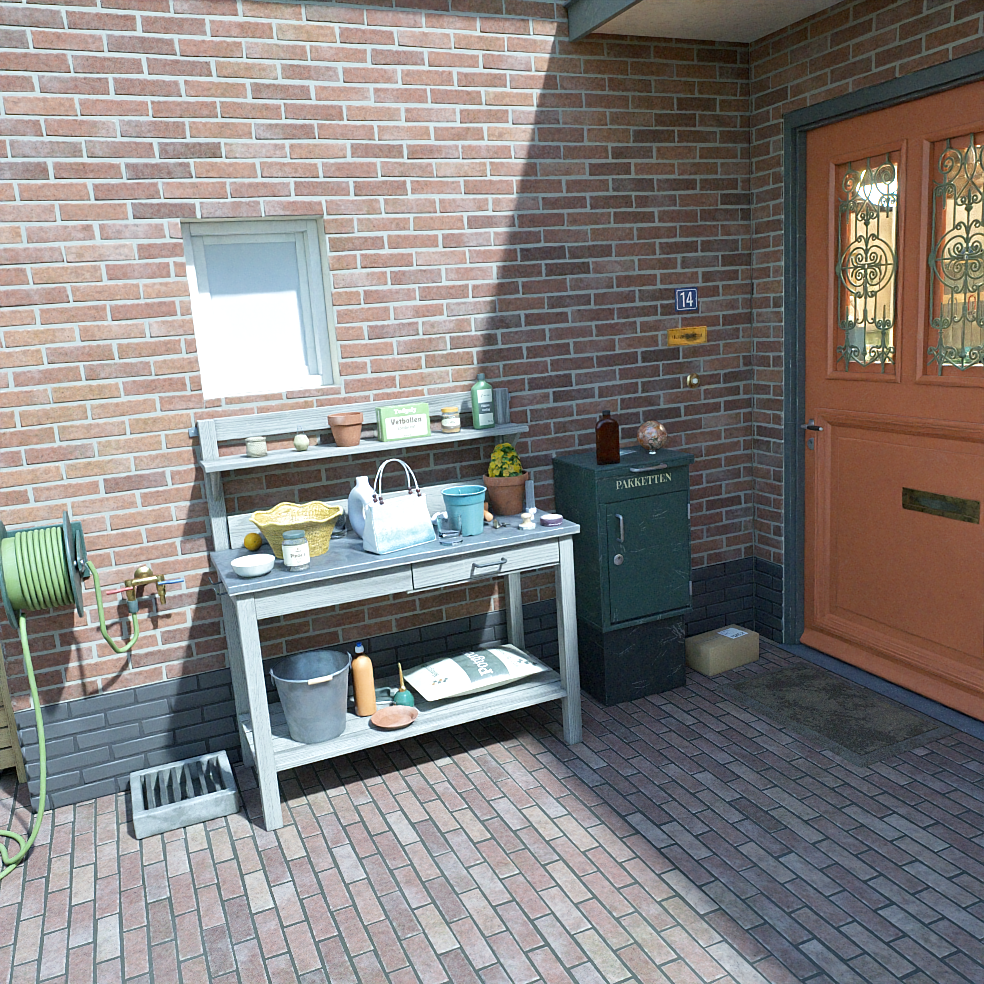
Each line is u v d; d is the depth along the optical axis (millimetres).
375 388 3398
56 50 2805
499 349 3579
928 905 2383
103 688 3173
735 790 2998
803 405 3940
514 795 3056
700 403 4020
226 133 3042
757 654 4027
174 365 3093
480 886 2589
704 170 3829
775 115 3740
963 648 3374
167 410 3109
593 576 3570
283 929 2464
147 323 3040
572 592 3267
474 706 3260
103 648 3152
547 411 3710
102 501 3072
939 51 3005
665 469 3563
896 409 3493
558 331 3671
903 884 2470
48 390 2951
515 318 3586
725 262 3950
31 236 2858
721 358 4023
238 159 3072
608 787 3069
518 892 2549
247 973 2304
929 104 3167
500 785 3128
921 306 3312
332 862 2753
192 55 2960
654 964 2240
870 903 2403
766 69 3748
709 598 4221
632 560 3571
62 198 2875
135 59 2896
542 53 3453
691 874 2577
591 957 2277
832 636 3999
